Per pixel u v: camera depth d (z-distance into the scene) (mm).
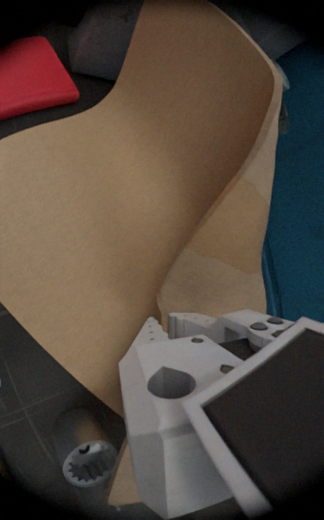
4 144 117
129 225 181
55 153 144
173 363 58
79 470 106
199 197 177
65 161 149
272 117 85
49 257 135
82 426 120
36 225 129
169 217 191
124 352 166
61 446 106
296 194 274
